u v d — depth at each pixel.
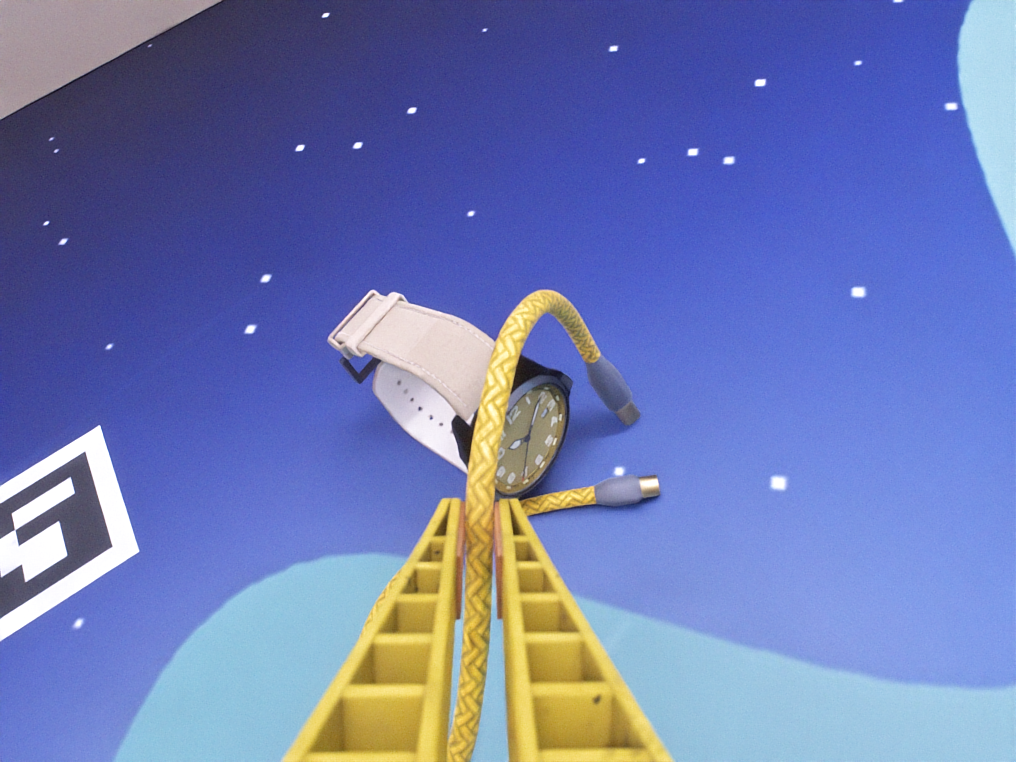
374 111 0.422
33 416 0.347
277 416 0.317
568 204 0.350
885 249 0.299
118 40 0.512
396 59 0.446
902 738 0.208
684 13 0.411
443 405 0.298
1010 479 0.240
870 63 0.359
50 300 0.390
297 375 0.327
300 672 0.254
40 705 0.268
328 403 0.315
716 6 0.409
